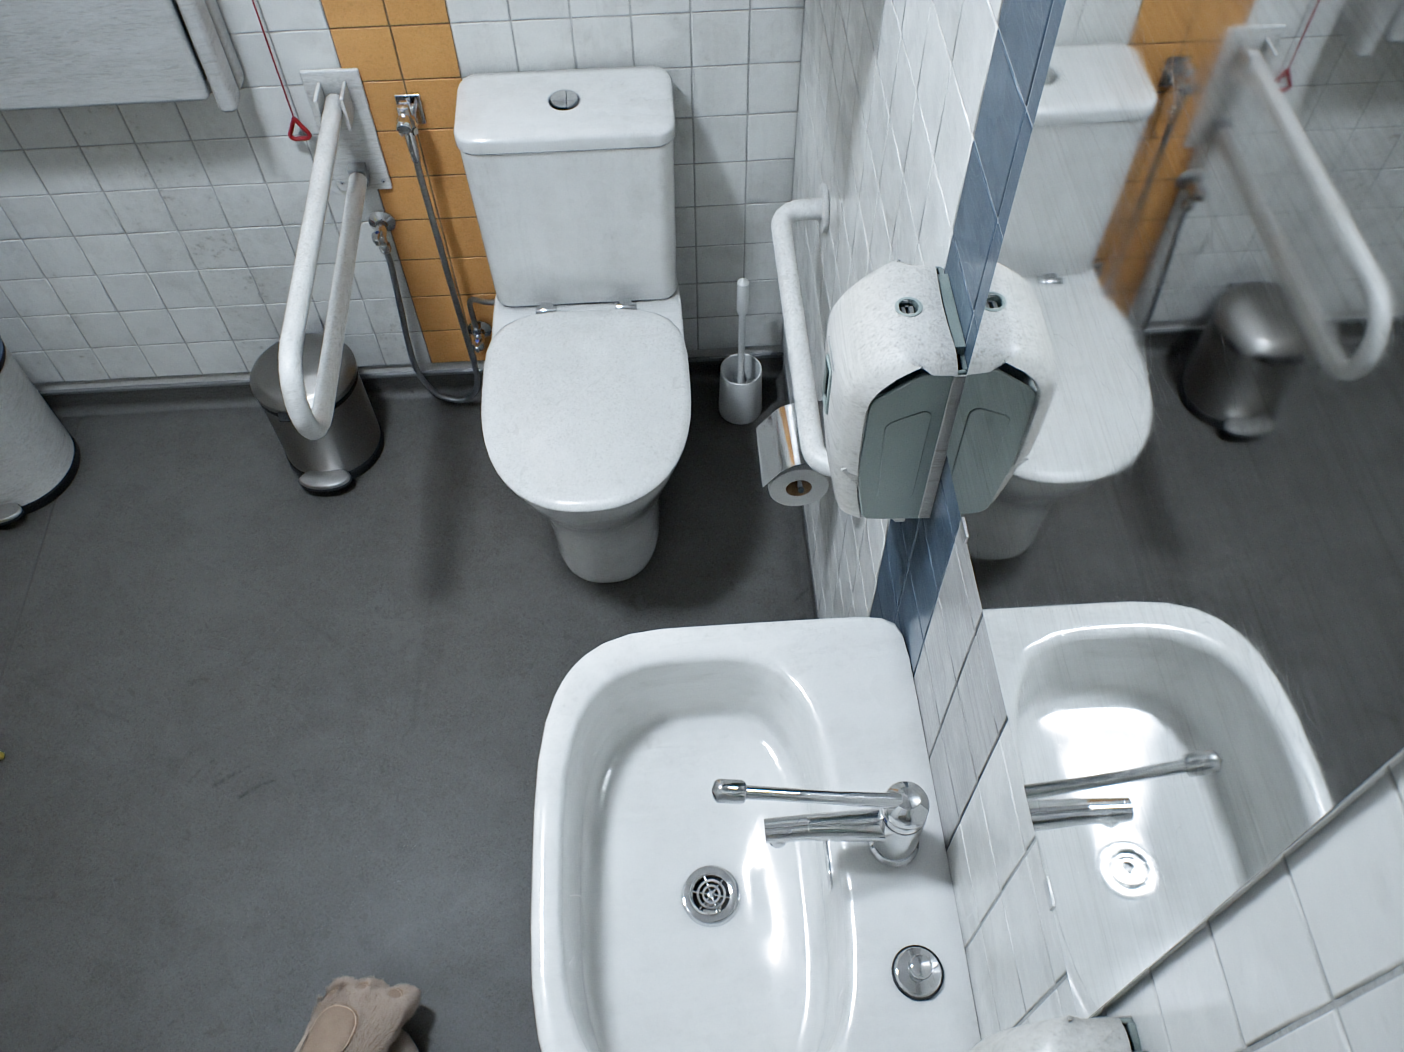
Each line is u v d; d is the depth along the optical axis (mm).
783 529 2442
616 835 1367
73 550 2432
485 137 1894
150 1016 1917
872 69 1386
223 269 2325
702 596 2352
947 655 1161
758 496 2491
